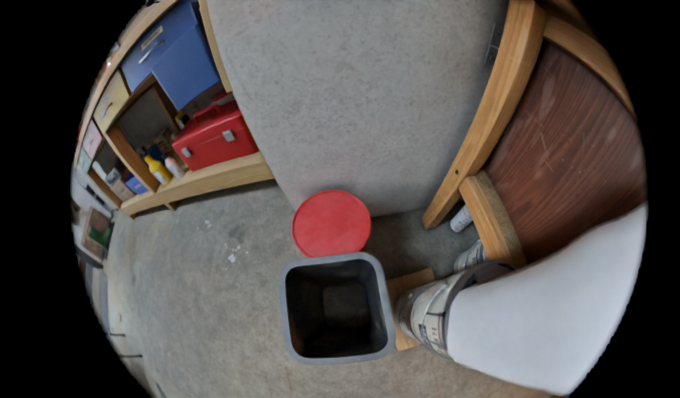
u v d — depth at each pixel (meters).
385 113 0.330
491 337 0.086
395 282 0.543
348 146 0.389
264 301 0.529
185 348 0.327
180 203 0.760
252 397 0.283
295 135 0.338
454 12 0.152
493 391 0.256
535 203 0.249
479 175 0.402
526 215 0.277
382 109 0.321
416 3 0.148
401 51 0.223
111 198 0.393
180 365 0.252
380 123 0.349
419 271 0.559
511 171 0.312
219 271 0.573
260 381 0.340
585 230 0.121
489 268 0.202
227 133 0.515
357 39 0.201
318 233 0.416
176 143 0.468
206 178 0.609
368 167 0.458
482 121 0.288
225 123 0.497
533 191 0.253
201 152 0.556
